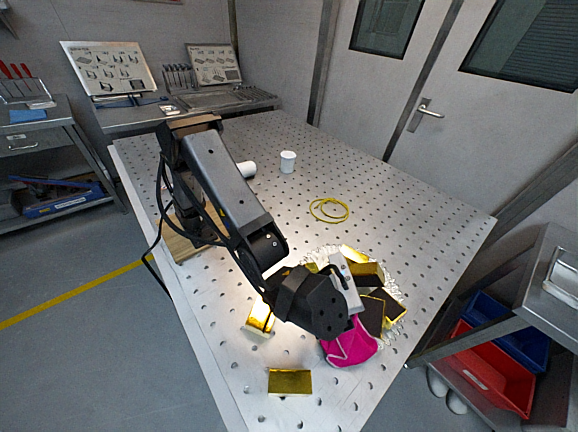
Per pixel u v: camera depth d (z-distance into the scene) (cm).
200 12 174.2
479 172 104.8
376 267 51.8
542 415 78.7
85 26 141.2
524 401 81.5
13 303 120.3
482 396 89.9
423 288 60.1
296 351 46.5
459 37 91.4
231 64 199.5
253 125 136.3
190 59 179.2
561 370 85.1
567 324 54.3
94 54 145.1
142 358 106.4
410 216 82.6
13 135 113.1
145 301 126.6
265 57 179.9
